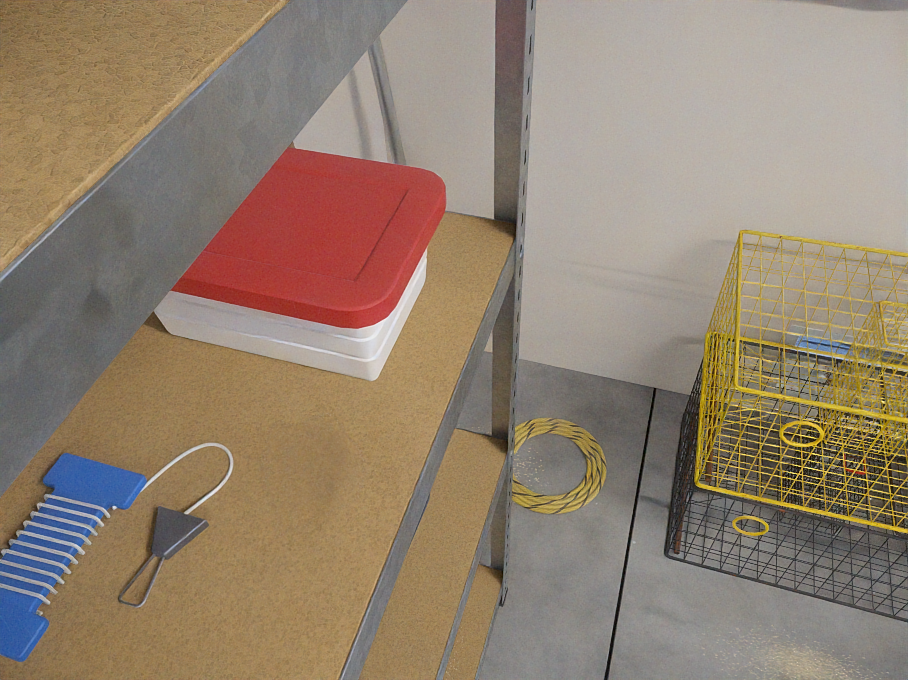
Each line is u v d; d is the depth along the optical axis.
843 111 1.221
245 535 0.553
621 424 1.793
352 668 0.501
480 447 1.098
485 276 0.737
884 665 1.395
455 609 0.933
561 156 1.454
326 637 0.499
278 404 0.637
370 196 0.640
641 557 1.559
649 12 1.202
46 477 0.580
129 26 0.240
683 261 1.549
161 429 0.623
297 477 0.586
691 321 1.664
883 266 1.410
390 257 0.580
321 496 0.573
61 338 0.181
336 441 0.608
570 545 1.584
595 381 1.887
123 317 0.201
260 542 0.549
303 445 0.607
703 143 1.340
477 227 0.790
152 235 0.206
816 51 1.167
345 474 0.586
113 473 0.581
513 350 0.906
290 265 0.582
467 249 0.766
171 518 0.554
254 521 0.561
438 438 0.612
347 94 1.338
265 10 0.244
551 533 1.604
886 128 1.220
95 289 0.188
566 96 1.357
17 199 0.177
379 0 0.319
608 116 1.360
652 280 1.613
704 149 1.348
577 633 1.457
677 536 1.572
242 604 0.517
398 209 0.622
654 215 1.487
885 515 1.599
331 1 0.278
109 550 0.549
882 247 1.381
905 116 1.197
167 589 0.527
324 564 0.535
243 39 0.233
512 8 0.626
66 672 0.490
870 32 1.123
